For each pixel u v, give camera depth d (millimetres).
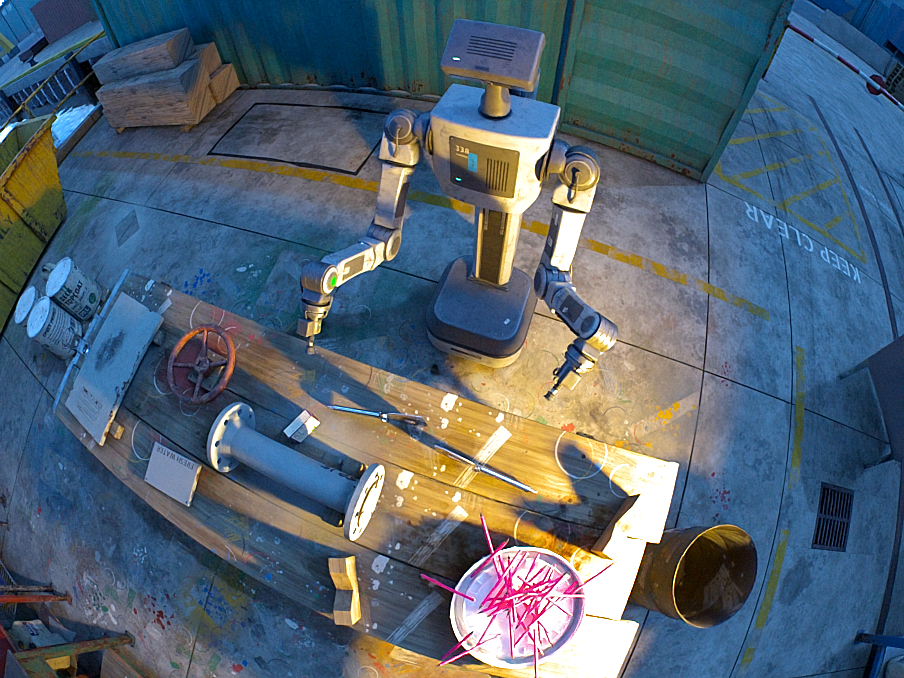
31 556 1370
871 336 1991
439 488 1009
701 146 2212
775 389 1867
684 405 1853
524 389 1903
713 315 2053
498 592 855
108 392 1047
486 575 886
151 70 2360
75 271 1738
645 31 1707
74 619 1258
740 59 1547
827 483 1616
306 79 2904
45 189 2128
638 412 1847
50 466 1653
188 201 2456
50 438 1733
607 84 2154
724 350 1967
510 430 1068
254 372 1134
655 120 2213
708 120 2038
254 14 2269
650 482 999
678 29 1589
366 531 963
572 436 1058
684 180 2480
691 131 2153
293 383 1121
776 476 1670
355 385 1119
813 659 1158
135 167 2711
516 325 1738
